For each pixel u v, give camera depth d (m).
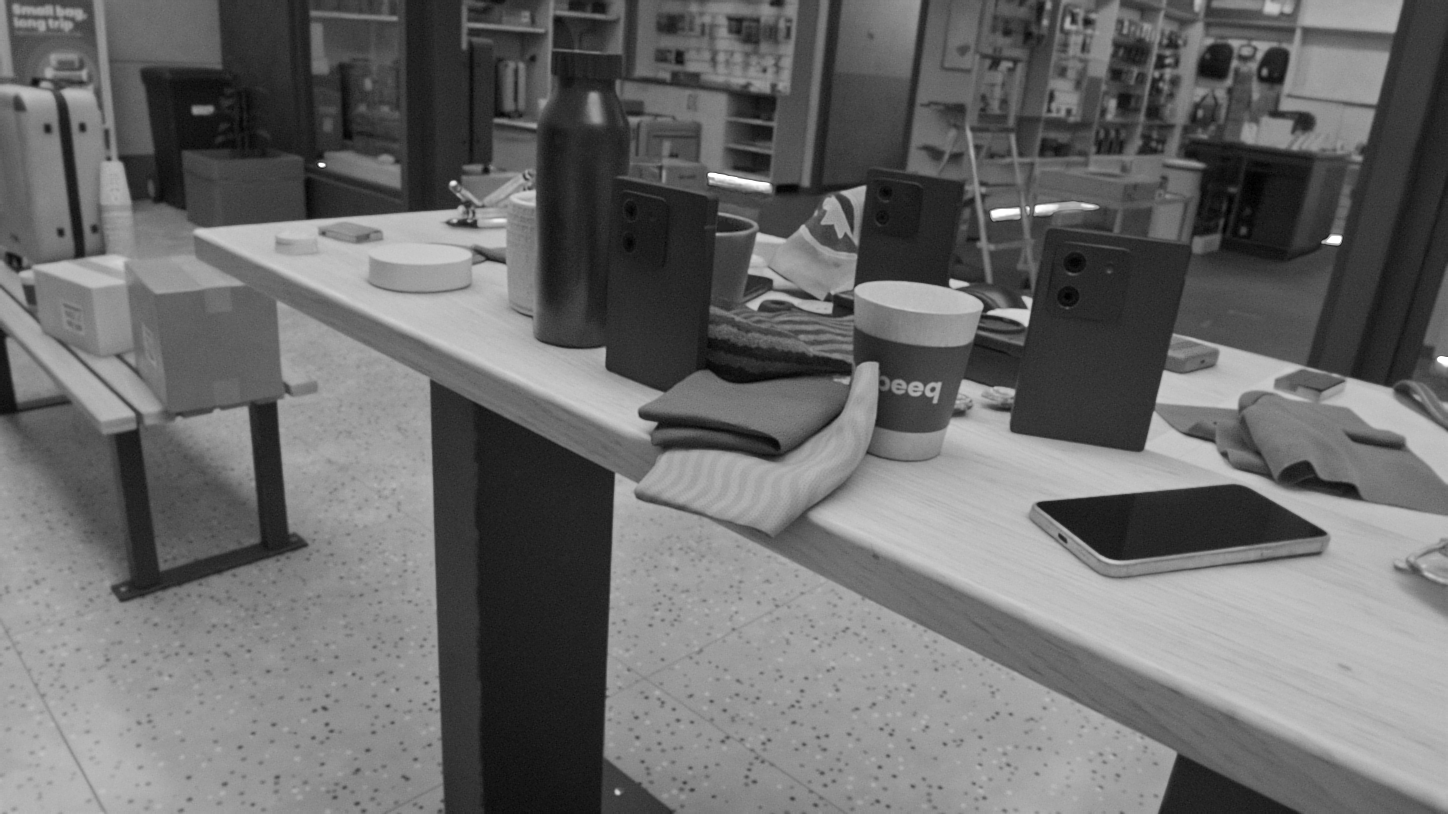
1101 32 9.420
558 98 0.691
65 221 2.575
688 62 9.798
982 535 0.495
